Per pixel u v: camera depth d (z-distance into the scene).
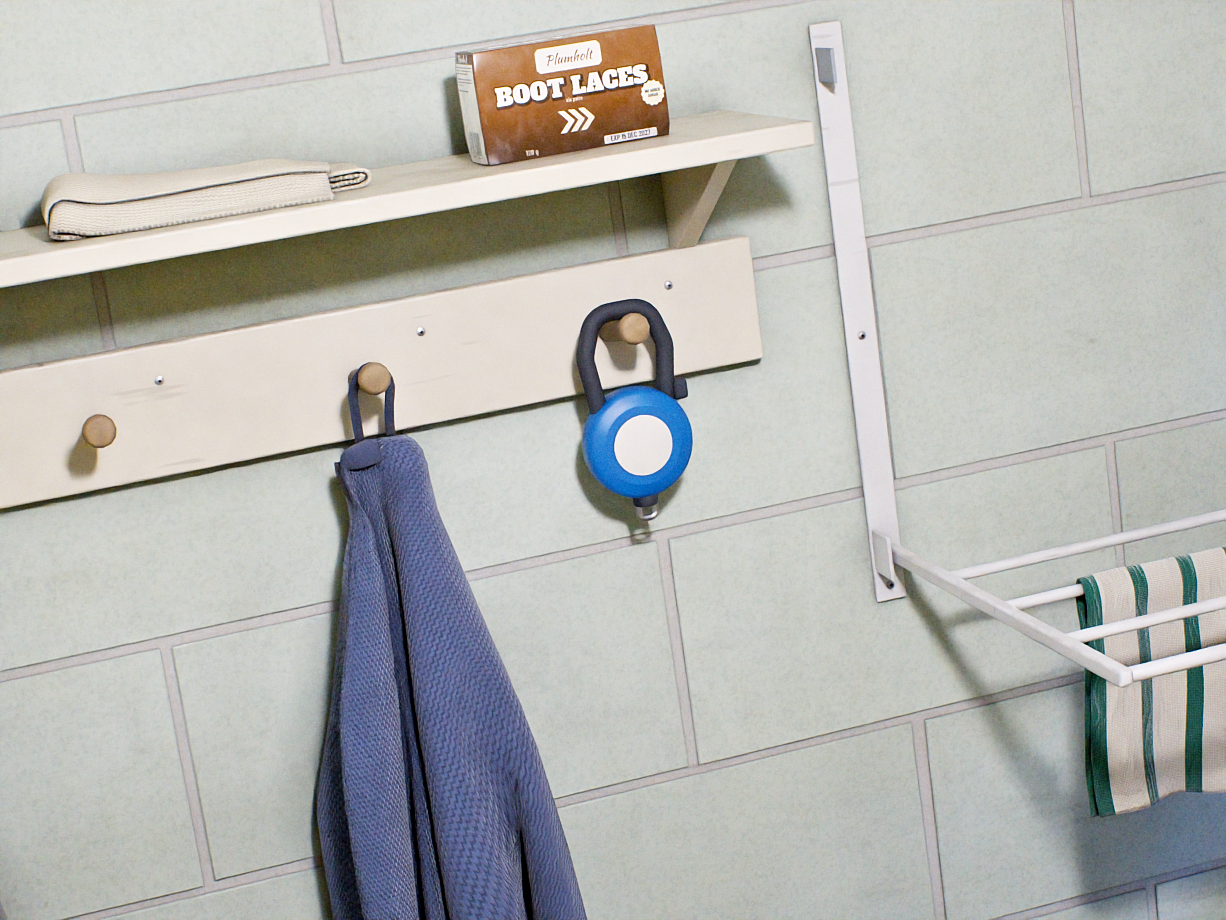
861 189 2.182
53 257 1.779
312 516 2.088
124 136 1.987
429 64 2.049
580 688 2.189
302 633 2.104
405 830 2.016
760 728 2.247
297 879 2.143
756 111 2.140
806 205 2.170
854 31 2.154
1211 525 2.350
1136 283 2.280
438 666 2.010
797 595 2.235
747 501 2.204
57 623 2.041
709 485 2.190
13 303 1.984
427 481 2.030
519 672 2.169
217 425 2.028
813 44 2.138
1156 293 2.288
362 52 2.030
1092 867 2.378
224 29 1.994
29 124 1.964
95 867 2.087
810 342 2.194
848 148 2.165
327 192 1.869
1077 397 2.283
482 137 1.931
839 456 2.222
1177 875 2.412
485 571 2.145
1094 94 2.233
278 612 2.097
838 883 2.300
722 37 2.119
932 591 2.274
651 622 2.198
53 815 2.069
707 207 2.049
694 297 2.130
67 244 1.809
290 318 2.037
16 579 2.024
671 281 2.122
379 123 2.046
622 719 2.206
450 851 2.013
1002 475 2.274
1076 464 2.295
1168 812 2.393
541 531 2.151
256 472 2.067
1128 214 2.265
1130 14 2.229
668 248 2.127
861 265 2.188
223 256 2.027
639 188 2.122
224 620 2.082
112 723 2.069
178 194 1.867
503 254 2.097
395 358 2.062
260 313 2.045
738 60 2.127
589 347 2.055
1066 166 2.237
